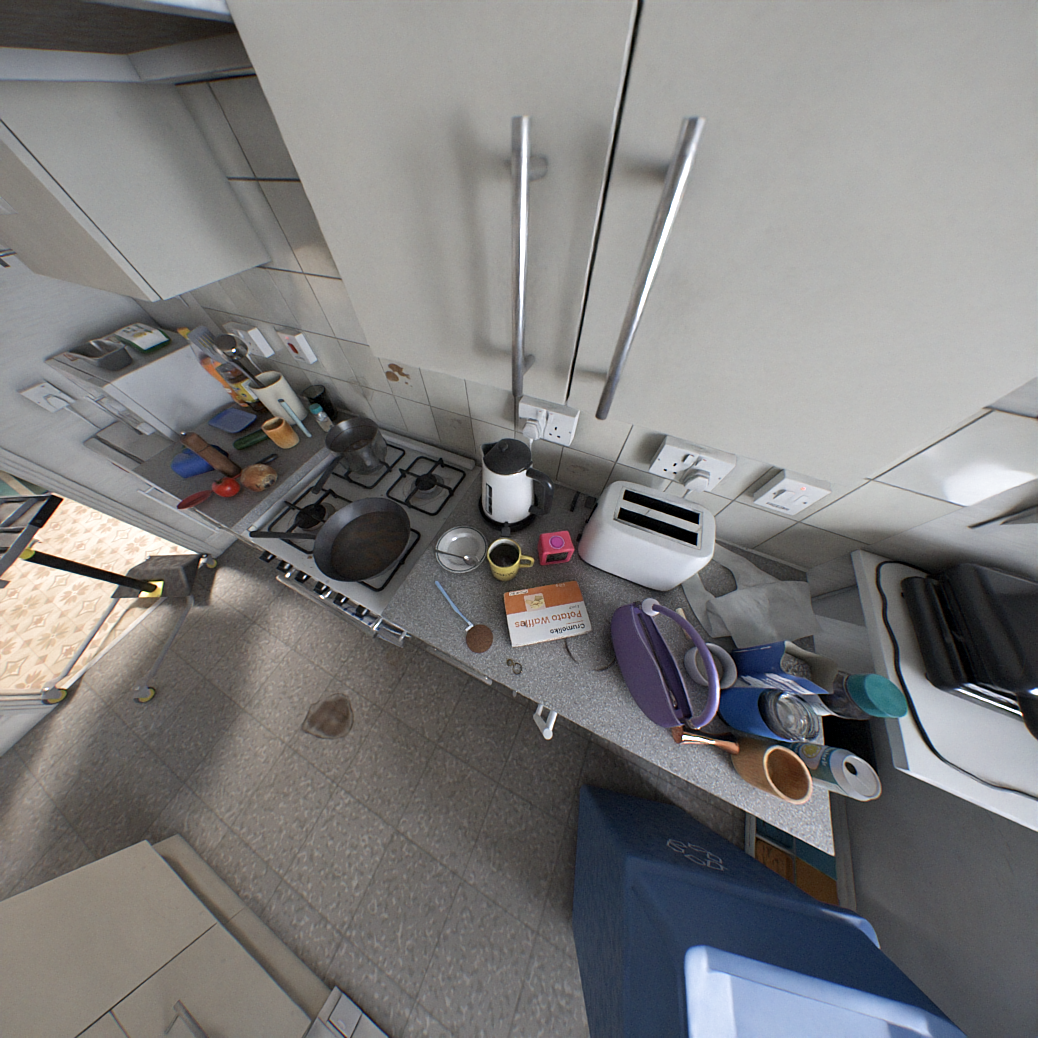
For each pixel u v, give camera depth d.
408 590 0.682
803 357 0.191
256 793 1.130
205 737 1.234
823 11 0.105
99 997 0.609
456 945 0.912
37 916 0.669
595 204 0.177
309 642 1.461
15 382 0.939
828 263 0.154
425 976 0.876
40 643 1.455
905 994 0.393
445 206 0.211
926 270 0.141
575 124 0.154
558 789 1.136
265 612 1.548
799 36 0.110
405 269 0.264
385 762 1.189
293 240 0.586
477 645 0.608
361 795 1.129
